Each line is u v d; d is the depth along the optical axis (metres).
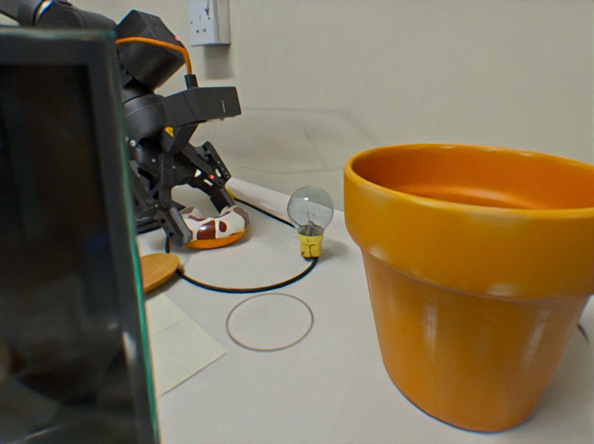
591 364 0.227
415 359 0.184
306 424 0.191
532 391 0.175
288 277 0.331
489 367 0.165
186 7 0.733
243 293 0.307
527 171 0.237
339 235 0.415
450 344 0.168
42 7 0.410
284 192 0.607
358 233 0.184
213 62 0.695
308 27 0.515
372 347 0.244
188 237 0.366
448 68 0.386
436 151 0.266
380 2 0.430
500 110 0.357
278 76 0.574
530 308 0.150
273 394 0.209
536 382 0.172
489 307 0.153
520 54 0.338
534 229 0.133
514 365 0.164
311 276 0.332
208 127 0.744
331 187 0.531
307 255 0.353
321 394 0.209
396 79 0.431
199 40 0.655
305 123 0.548
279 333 0.259
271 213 0.485
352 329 0.262
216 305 0.292
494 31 0.350
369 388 0.212
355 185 0.182
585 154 0.315
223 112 0.372
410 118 0.427
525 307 0.150
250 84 0.626
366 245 0.178
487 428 0.182
